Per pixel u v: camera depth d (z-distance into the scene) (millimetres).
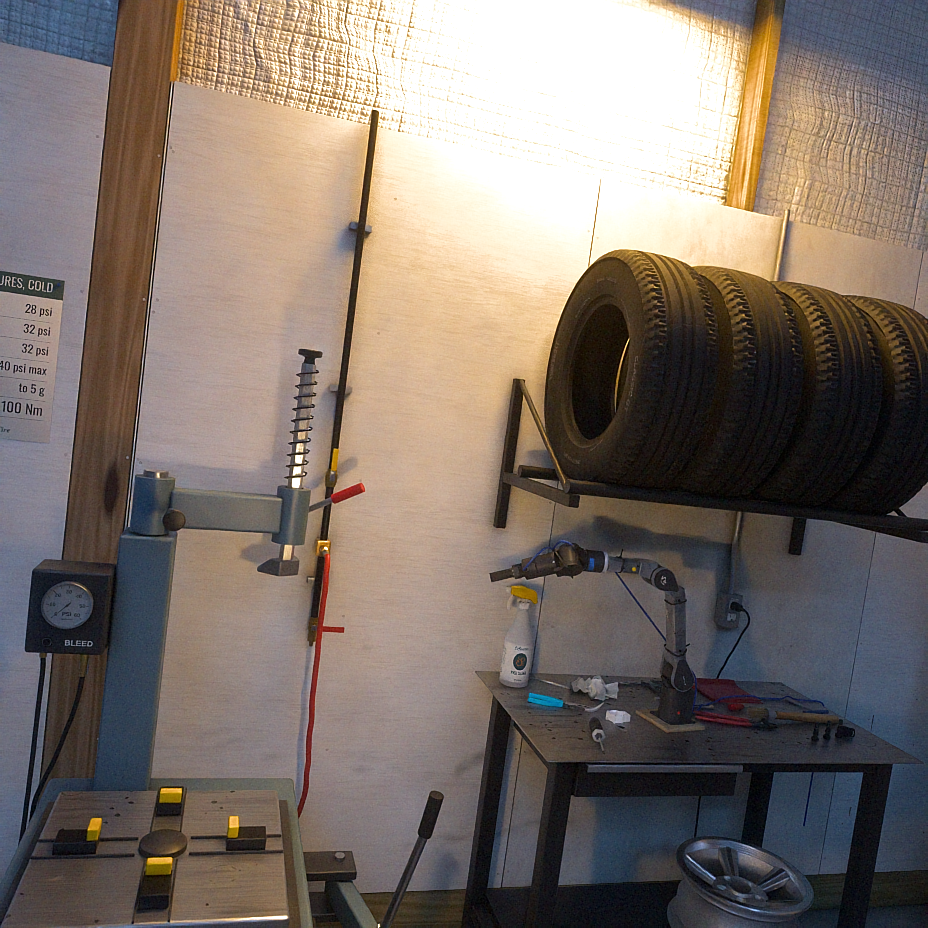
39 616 1765
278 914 1435
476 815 2421
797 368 1907
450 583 2413
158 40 2056
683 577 2627
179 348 2143
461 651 2445
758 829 2649
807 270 2636
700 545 2632
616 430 1908
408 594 2382
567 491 1923
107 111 2044
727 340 1919
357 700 2372
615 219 2438
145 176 2080
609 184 2422
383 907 2463
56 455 2089
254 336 2191
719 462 1939
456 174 2295
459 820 2499
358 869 2426
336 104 2298
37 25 2093
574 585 2524
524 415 2423
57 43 2110
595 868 2648
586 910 2404
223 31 2211
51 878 1451
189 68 2199
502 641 2478
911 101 2820
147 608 1867
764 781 2636
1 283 2015
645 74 2556
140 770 1899
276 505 1984
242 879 1522
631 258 1949
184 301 2135
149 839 1583
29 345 2046
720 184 2667
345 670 2353
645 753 1970
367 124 2330
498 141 2446
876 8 2736
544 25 2443
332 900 2114
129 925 1359
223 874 1529
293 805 2010
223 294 2159
